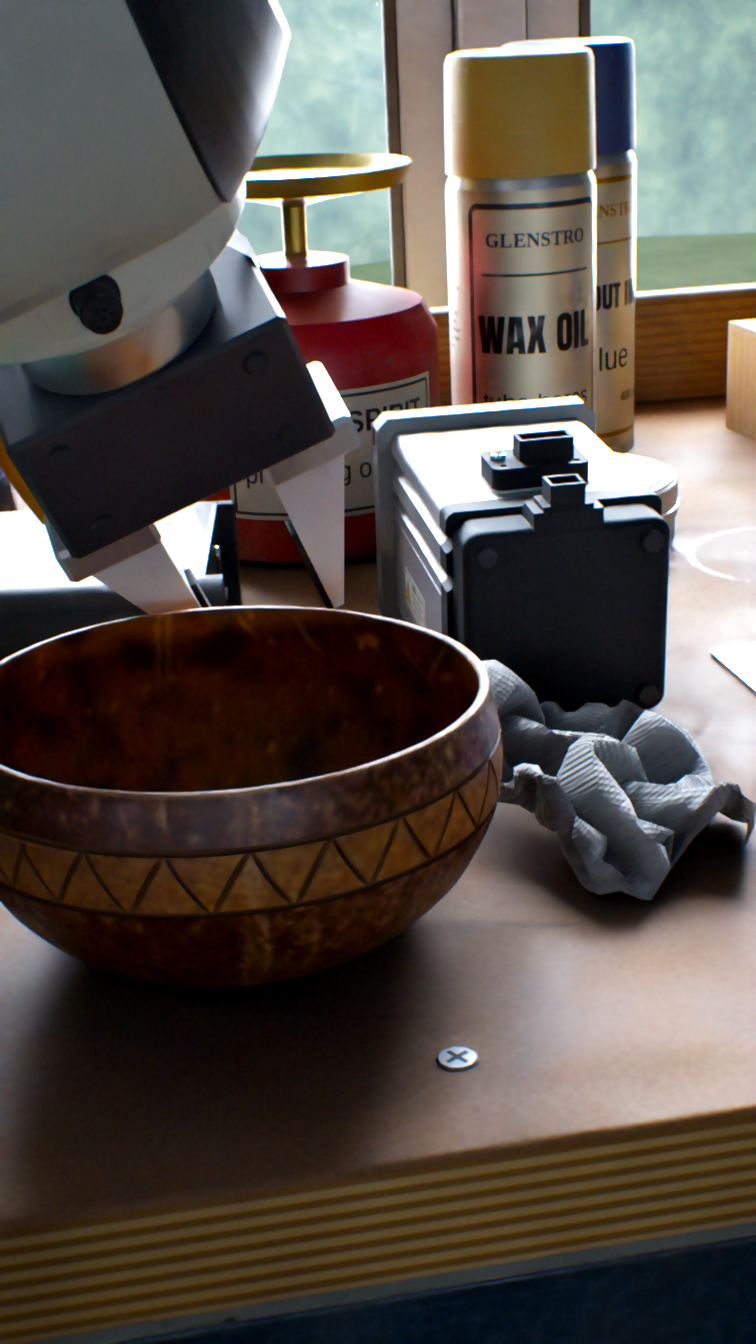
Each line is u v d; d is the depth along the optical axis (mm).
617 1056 405
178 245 409
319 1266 376
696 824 479
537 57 751
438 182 1096
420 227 1103
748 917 462
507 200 770
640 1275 429
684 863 491
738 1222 394
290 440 465
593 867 466
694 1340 439
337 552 524
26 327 408
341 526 517
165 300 413
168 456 458
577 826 469
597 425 894
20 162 281
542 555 560
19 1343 392
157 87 281
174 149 291
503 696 511
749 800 488
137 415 447
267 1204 368
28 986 445
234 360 446
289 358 451
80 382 442
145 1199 365
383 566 669
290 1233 372
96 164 287
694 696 603
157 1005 434
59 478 452
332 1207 372
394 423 648
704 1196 389
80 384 443
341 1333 418
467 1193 377
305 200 728
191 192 303
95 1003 436
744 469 870
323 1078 402
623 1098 390
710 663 631
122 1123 389
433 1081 399
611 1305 431
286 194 706
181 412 451
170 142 290
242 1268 373
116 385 443
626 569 567
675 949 448
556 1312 428
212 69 288
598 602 570
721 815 518
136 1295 370
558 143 764
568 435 589
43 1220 361
